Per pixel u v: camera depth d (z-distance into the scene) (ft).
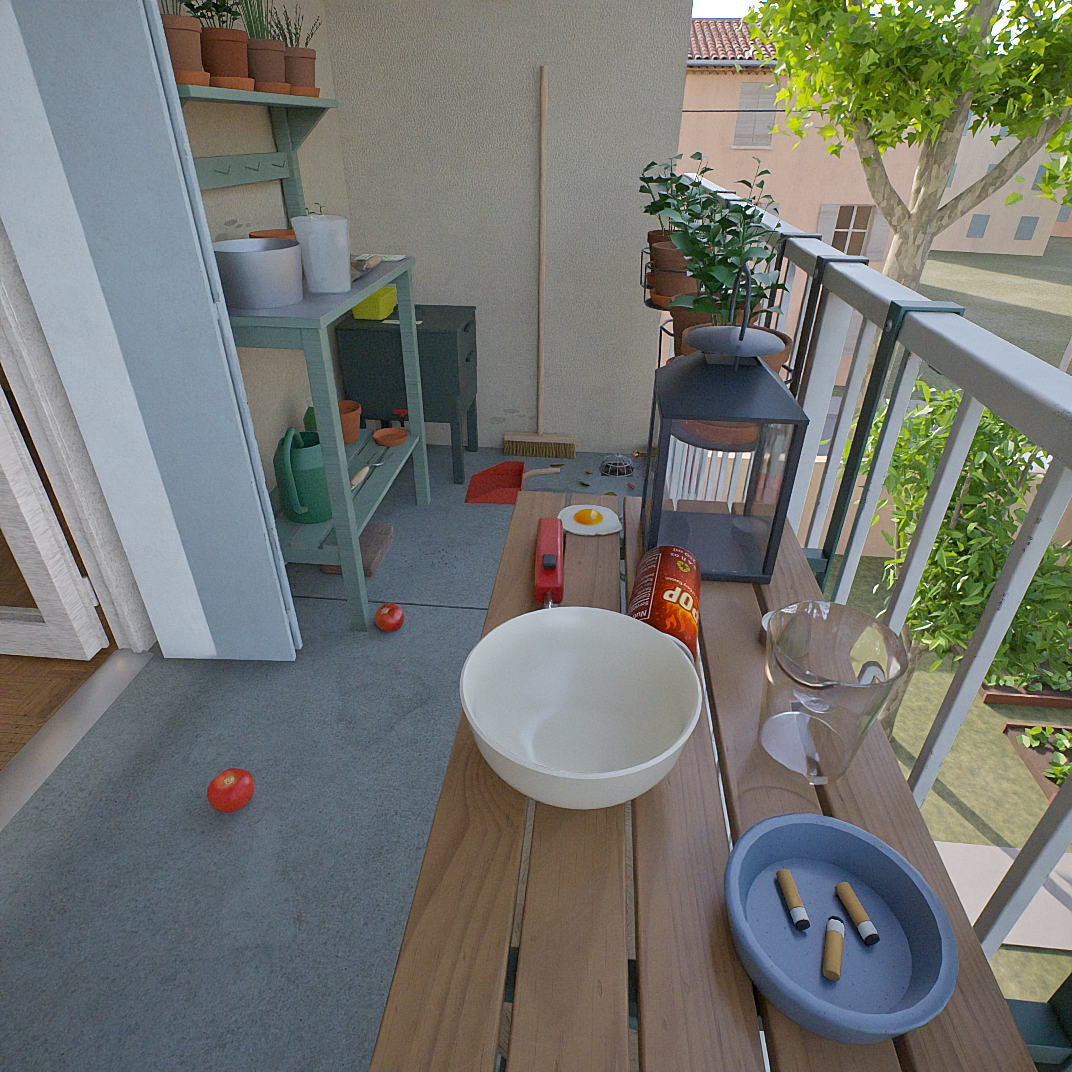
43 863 3.887
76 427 4.570
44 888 3.761
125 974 3.385
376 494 5.990
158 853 3.947
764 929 1.072
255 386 5.772
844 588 2.206
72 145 3.431
